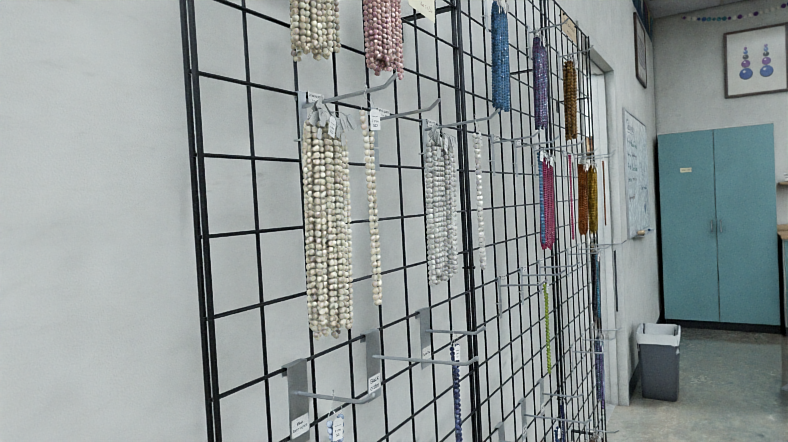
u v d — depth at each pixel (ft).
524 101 5.746
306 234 1.918
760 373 12.385
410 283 3.523
